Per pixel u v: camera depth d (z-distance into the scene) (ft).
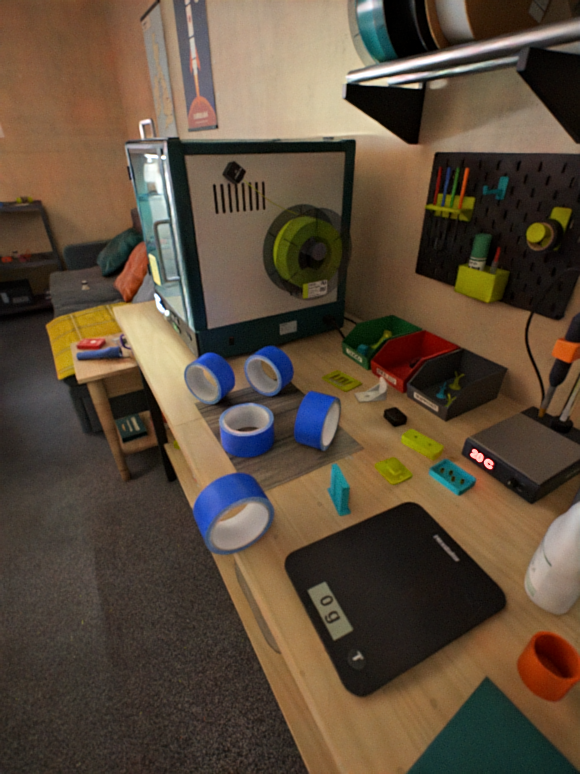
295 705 2.771
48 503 5.264
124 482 5.580
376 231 3.458
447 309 3.018
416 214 3.027
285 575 1.596
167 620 3.957
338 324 3.569
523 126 2.210
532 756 1.097
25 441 6.372
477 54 1.742
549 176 2.139
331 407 2.110
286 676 2.923
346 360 3.170
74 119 10.182
